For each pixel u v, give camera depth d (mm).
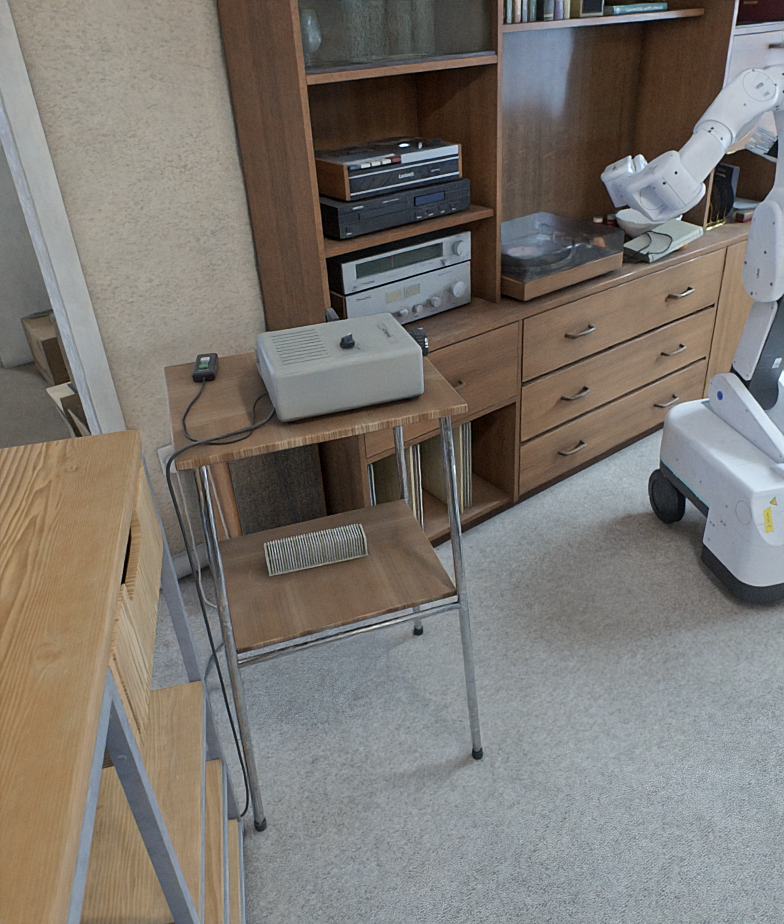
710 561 2217
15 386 3700
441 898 1494
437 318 2171
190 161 1921
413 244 2056
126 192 1857
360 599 1537
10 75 1613
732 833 1580
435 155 1965
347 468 2108
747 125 1812
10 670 739
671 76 2646
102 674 758
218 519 2187
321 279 1854
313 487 2195
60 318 1926
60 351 3499
